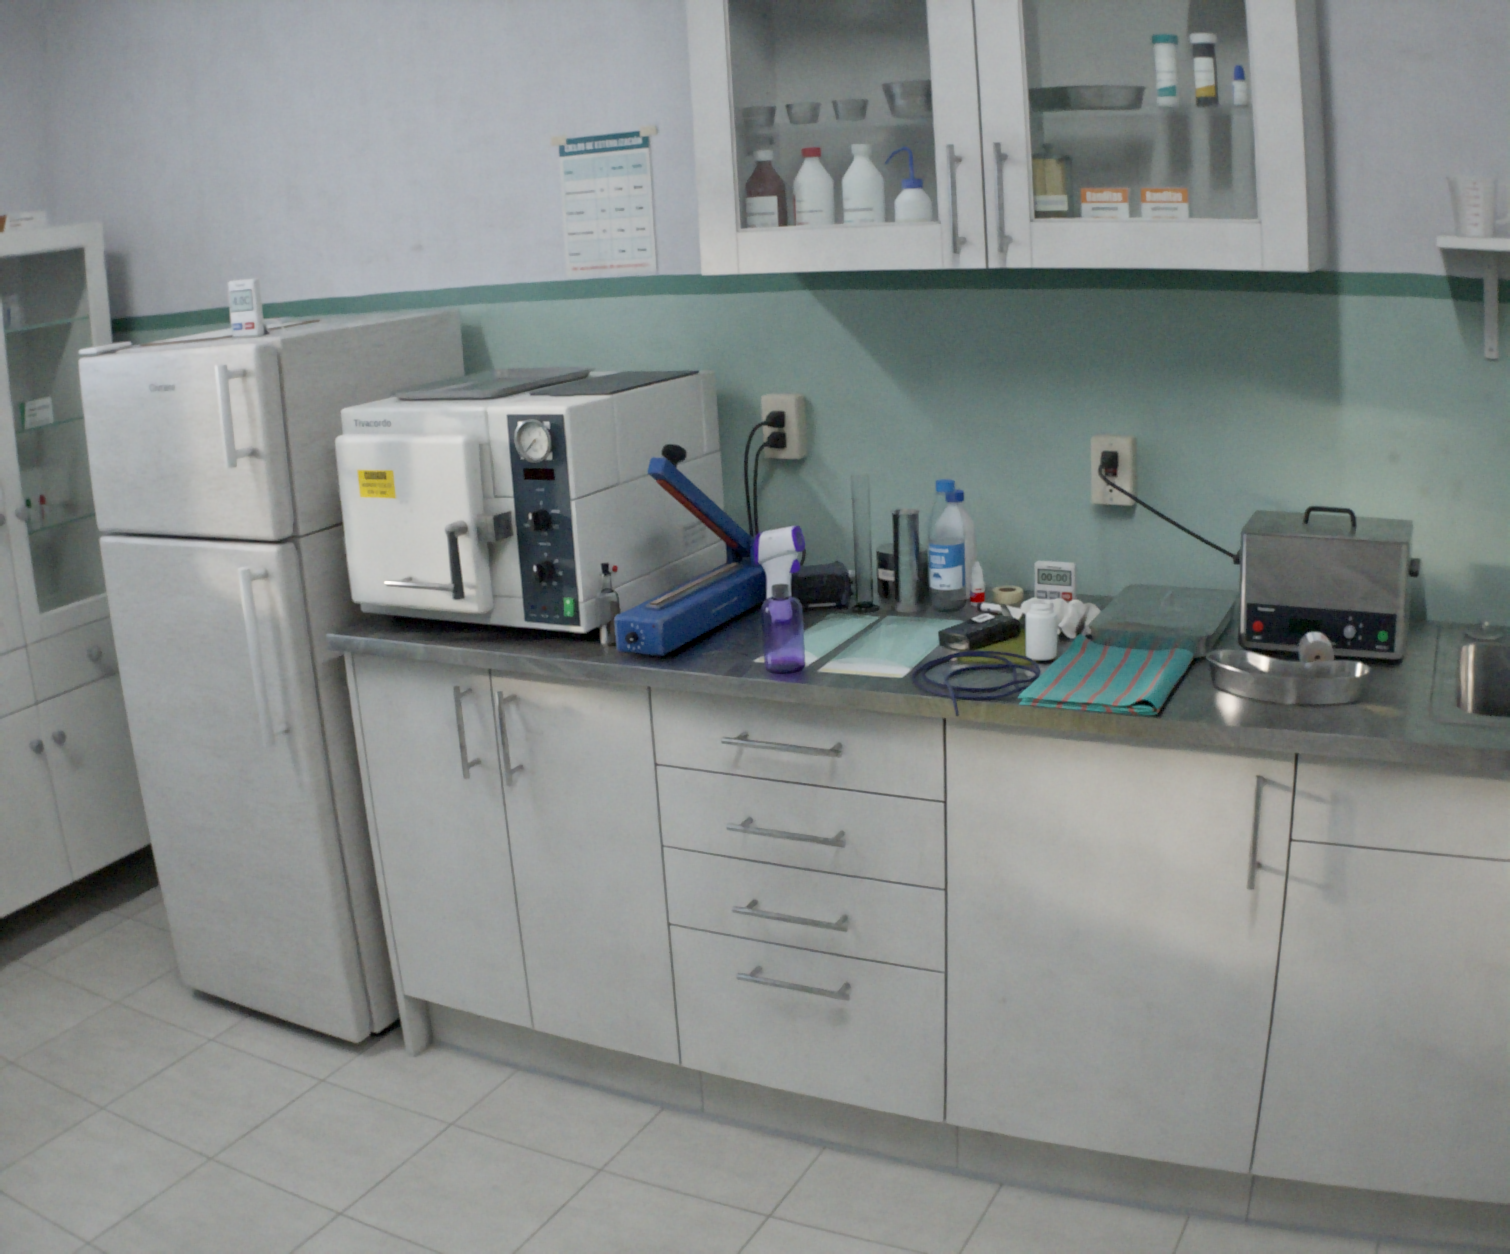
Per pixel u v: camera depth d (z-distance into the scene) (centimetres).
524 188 295.7
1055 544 264.2
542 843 260.6
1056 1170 237.0
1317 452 237.7
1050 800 213.7
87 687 349.1
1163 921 210.0
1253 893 202.4
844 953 237.2
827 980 240.1
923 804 223.5
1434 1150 197.5
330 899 282.2
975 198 221.6
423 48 298.2
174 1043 297.8
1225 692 207.2
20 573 327.7
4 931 349.9
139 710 295.6
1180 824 205.1
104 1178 247.5
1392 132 217.2
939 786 221.5
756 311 279.4
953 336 262.9
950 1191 241.6
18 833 330.6
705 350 286.5
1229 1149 213.8
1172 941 210.1
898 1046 237.1
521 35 286.6
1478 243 198.1
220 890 298.1
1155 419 249.7
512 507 248.6
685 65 272.3
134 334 361.0
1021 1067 227.4
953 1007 230.4
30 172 356.0
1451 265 218.6
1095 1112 223.3
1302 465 239.5
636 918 255.2
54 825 341.0
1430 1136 197.4
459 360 305.8
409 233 311.9
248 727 279.7
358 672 270.9
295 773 276.6
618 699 244.6
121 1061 289.6
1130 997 215.5
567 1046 280.6
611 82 280.3
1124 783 207.6
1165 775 204.4
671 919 251.7
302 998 294.7
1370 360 229.3
